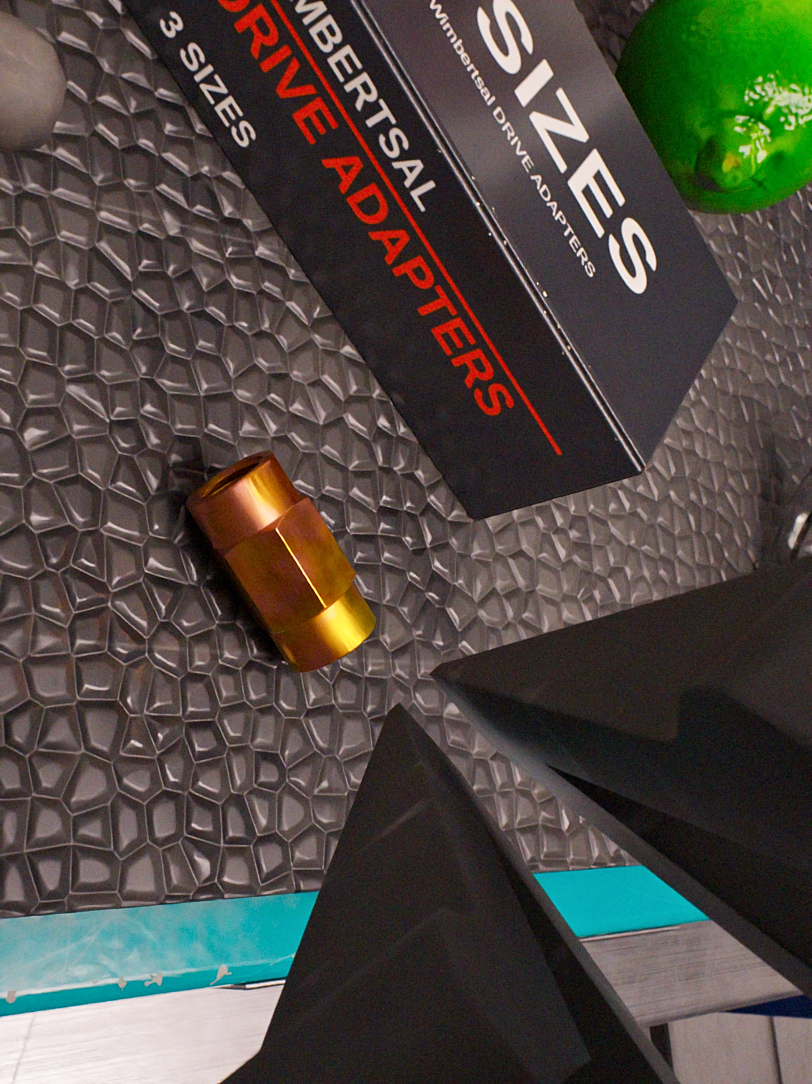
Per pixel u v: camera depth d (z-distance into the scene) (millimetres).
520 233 224
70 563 201
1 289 202
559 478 247
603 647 103
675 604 99
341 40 213
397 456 255
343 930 94
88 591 202
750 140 295
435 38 218
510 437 247
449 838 94
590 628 109
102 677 201
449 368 244
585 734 97
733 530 334
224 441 226
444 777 120
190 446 221
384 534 248
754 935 103
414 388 251
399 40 212
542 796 264
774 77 290
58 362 206
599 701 94
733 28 292
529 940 91
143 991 201
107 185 220
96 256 215
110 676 202
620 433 235
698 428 332
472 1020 62
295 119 226
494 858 108
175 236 228
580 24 250
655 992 340
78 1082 228
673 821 109
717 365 345
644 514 309
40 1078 223
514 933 88
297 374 241
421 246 230
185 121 235
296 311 244
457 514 264
